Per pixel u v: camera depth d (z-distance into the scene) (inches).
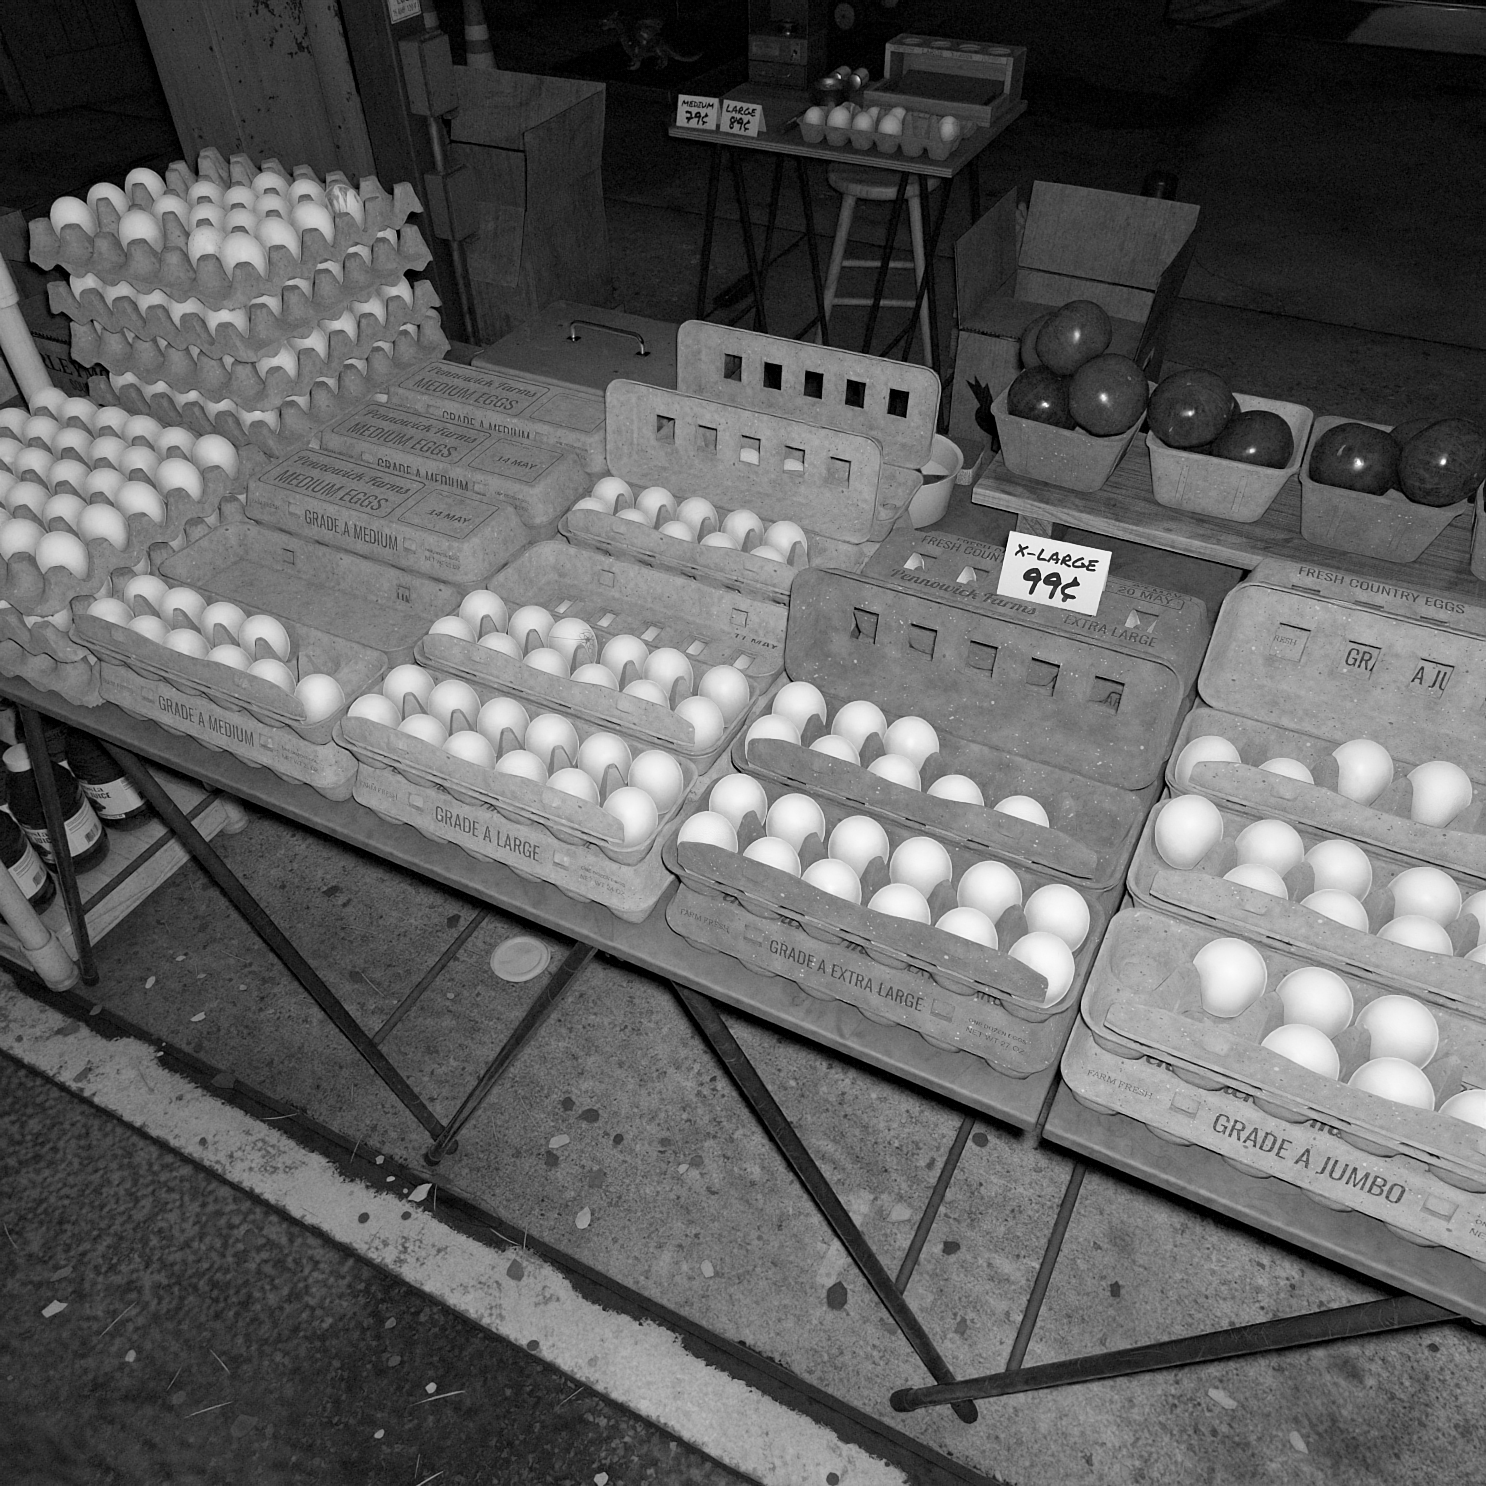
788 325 136.14
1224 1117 30.64
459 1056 68.82
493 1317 58.32
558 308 62.45
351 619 45.68
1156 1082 31.15
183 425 50.35
